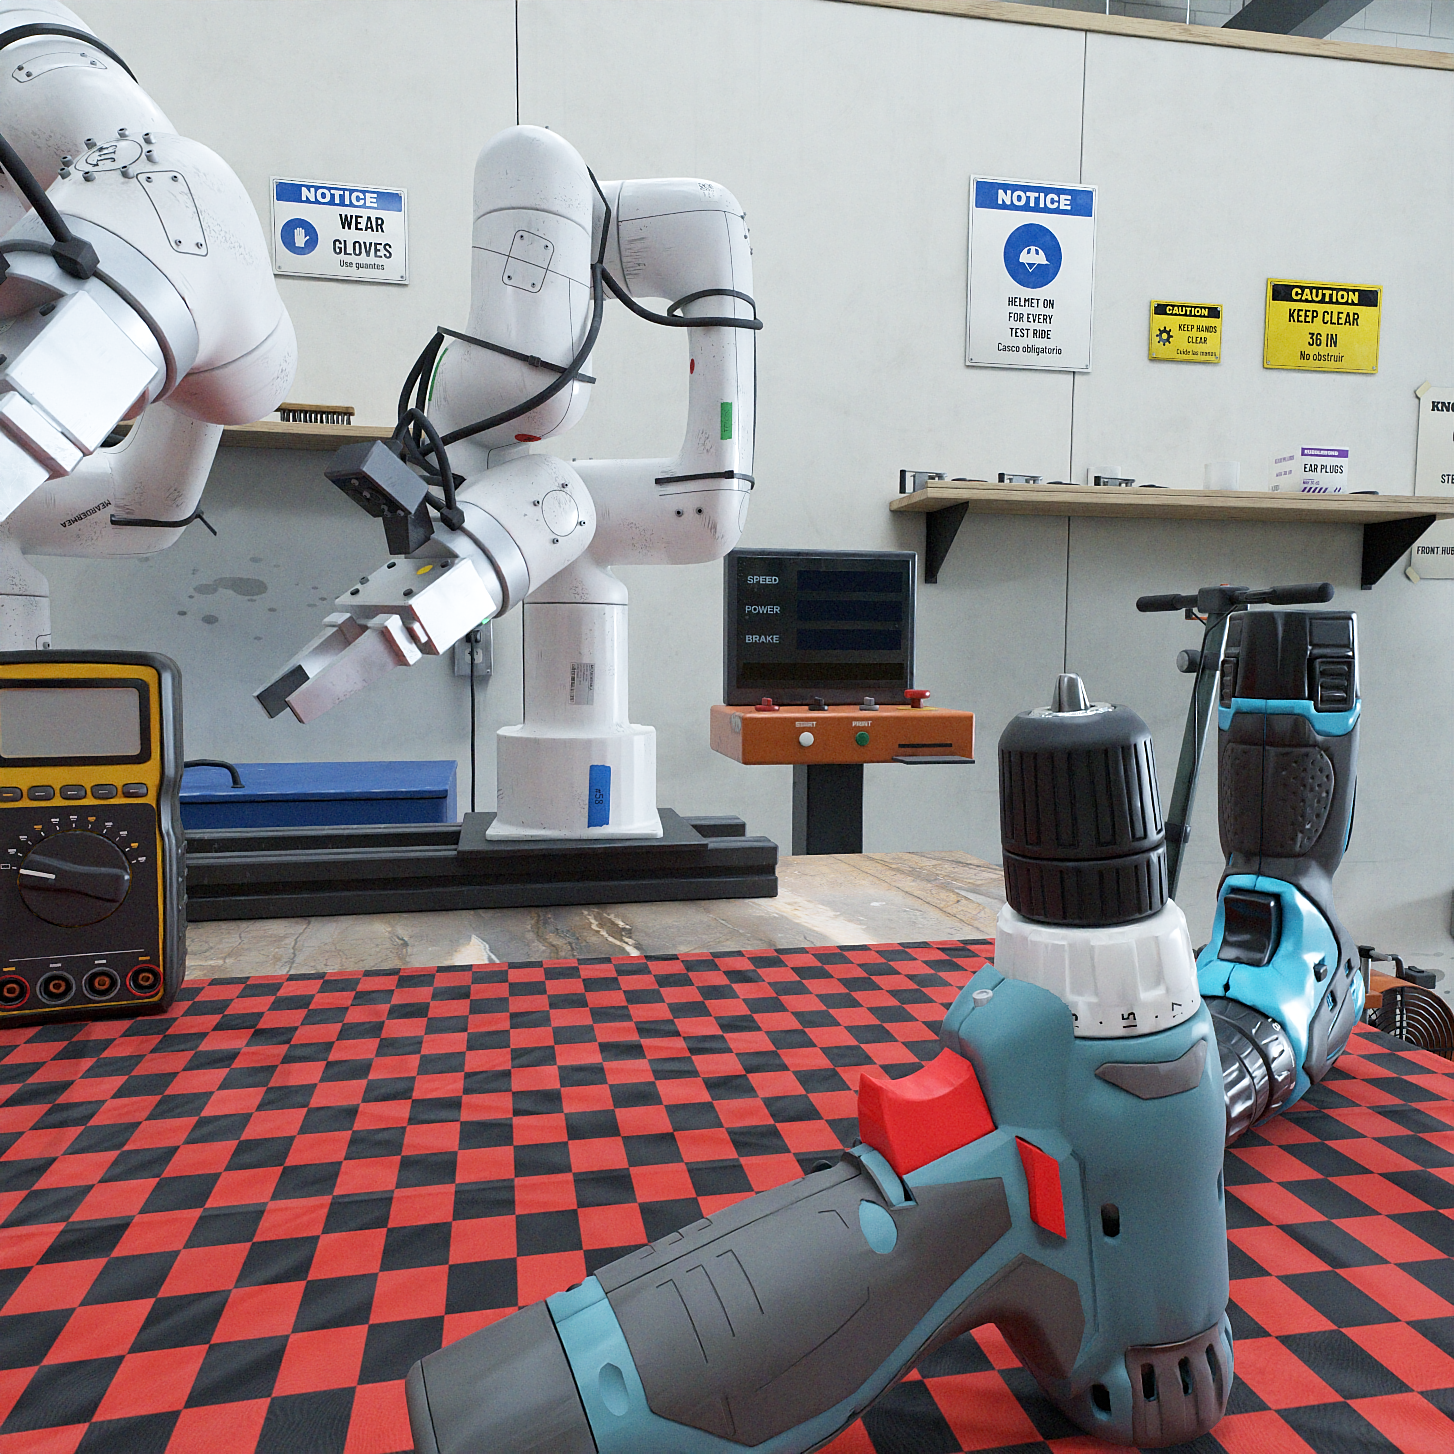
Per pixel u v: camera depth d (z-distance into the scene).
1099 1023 0.245
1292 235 2.591
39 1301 0.322
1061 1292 0.248
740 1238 0.234
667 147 2.295
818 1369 0.223
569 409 0.733
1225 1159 0.413
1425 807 2.774
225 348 0.509
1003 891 0.864
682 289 0.807
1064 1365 0.250
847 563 1.923
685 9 2.283
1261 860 0.454
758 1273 0.225
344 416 2.078
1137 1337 0.252
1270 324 2.591
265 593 2.200
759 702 1.911
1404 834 2.768
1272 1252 0.350
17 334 0.424
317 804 1.758
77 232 0.441
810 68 2.342
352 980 0.624
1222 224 2.554
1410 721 2.748
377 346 2.210
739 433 0.810
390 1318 0.313
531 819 0.822
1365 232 2.628
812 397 2.392
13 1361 0.296
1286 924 0.446
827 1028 0.549
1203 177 2.537
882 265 2.403
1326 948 0.457
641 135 2.283
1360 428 2.663
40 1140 0.425
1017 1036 0.246
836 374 2.399
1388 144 2.623
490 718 2.304
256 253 0.508
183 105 2.113
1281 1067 0.407
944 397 2.452
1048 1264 0.247
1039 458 2.506
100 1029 0.545
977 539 2.491
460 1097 0.463
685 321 0.787
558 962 0.660
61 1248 0.350
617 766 0.825
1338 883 2.740
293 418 2.045
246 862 0.761
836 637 1.928
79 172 0.463
